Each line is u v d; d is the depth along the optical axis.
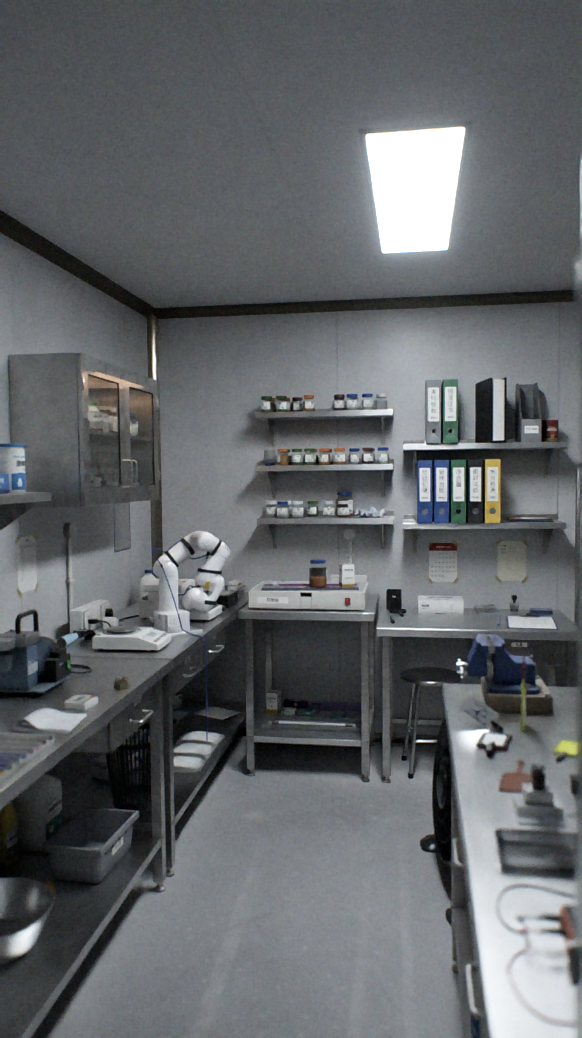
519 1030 0.890
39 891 2.289
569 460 4.168
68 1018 2.167
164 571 3.251
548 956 1.025
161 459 4.509
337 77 1.864
